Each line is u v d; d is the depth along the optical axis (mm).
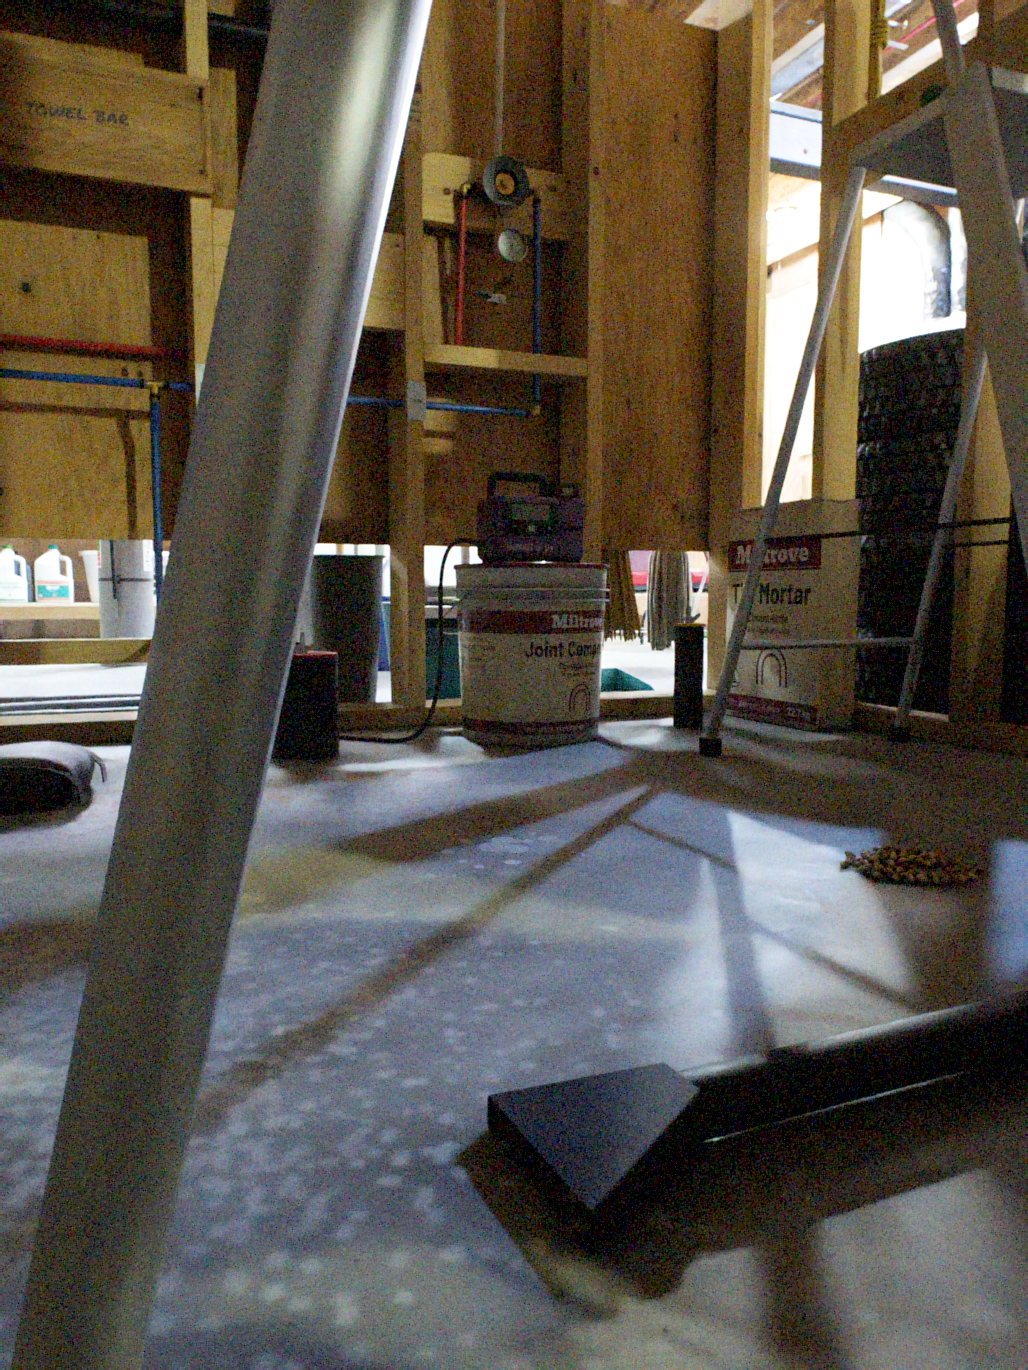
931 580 1768
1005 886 949
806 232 6172
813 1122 523
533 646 1807
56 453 1923
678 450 2438
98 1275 128
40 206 1877
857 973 730
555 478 2321
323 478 121
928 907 884
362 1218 442
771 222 6439
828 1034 628
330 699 1656
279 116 111
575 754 1734
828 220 2110
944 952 773
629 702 2285
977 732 1797
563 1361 360
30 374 1786
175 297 1979
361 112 112
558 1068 582
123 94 1772
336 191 112
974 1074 576
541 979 717
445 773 1548
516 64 2203
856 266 2142
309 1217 443
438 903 894
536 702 1821
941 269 5368
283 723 1634
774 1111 502
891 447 2159
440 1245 424
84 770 1358
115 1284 129
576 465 2241
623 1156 445
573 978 719
